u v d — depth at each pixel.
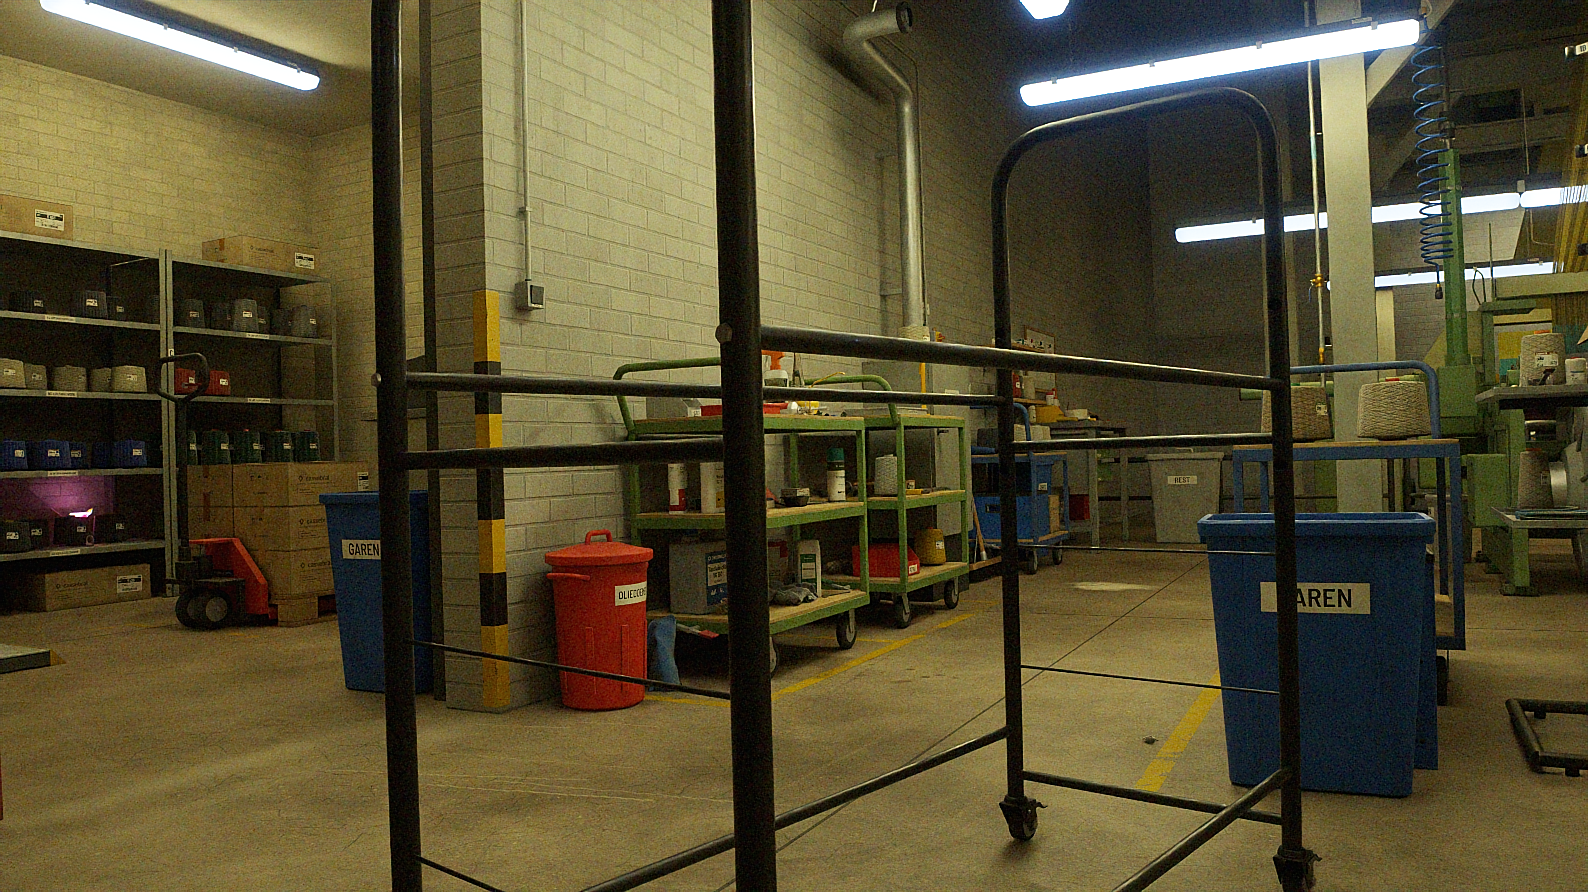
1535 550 6.635
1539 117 8.130
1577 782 2.195
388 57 1.101
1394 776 2.152
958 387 5.574
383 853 2.029
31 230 5.725
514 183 3.284
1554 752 2.257
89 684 3.717
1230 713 2.278
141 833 2.157
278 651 4.334
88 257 6.331
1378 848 1.894
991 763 2.519
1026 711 3.011
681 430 3.584
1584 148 2.721
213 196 7.301
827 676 3.573
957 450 5.533
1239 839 1.971
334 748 2.806
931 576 4.662
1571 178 5.597
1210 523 2.257
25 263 6.231
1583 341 3.099
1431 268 8.133
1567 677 3.151
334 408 7.378
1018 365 1.075
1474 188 6.184
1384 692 2.148
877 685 3.414
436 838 2.108
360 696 3.444
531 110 3.358
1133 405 11.318
